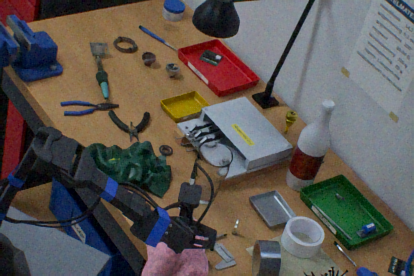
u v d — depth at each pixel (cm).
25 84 253.1
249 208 236.0
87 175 177.8
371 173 254.1
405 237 241.1
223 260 219.8
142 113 255.1
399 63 235.6
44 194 320.9
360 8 242.3
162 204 230.0
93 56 269.9
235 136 244.2
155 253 212.8
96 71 264.8
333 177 248.4
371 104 247.7
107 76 260.6
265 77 282.3
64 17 281.6
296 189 244.5
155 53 278.0
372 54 242.7
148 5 297.3
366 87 247.6
